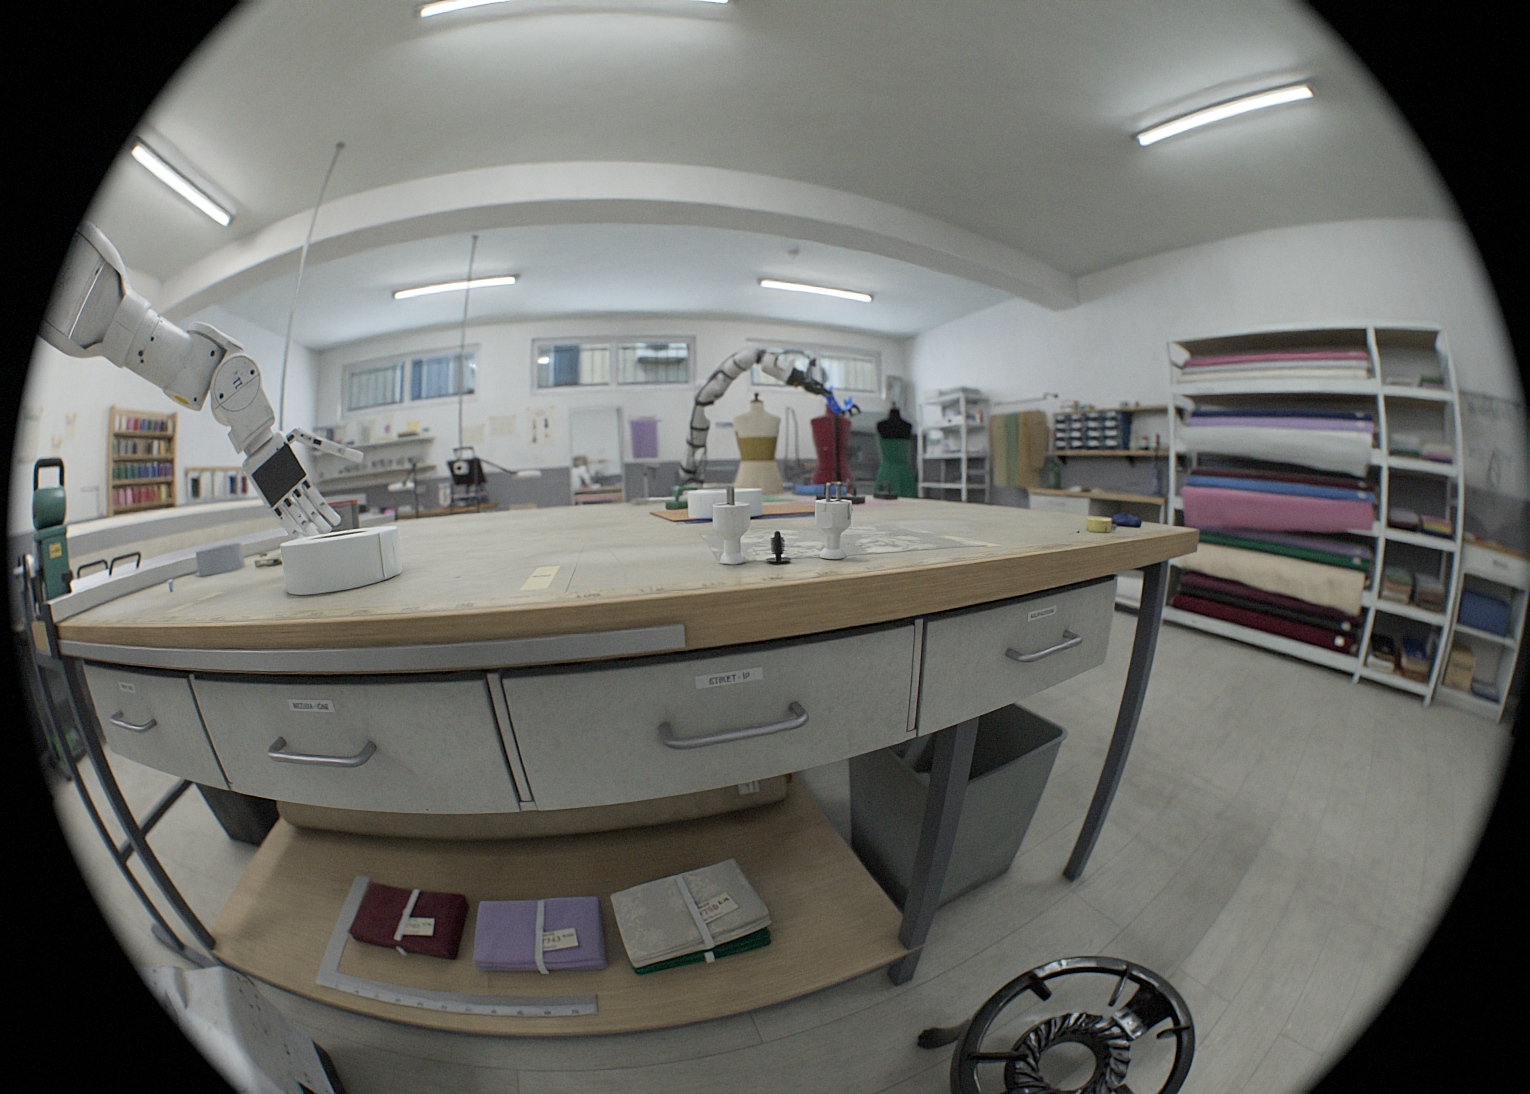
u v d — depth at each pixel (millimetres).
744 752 407
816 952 629
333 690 270
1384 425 812
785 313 4895
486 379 4294
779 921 709
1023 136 1568
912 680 467
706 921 628
